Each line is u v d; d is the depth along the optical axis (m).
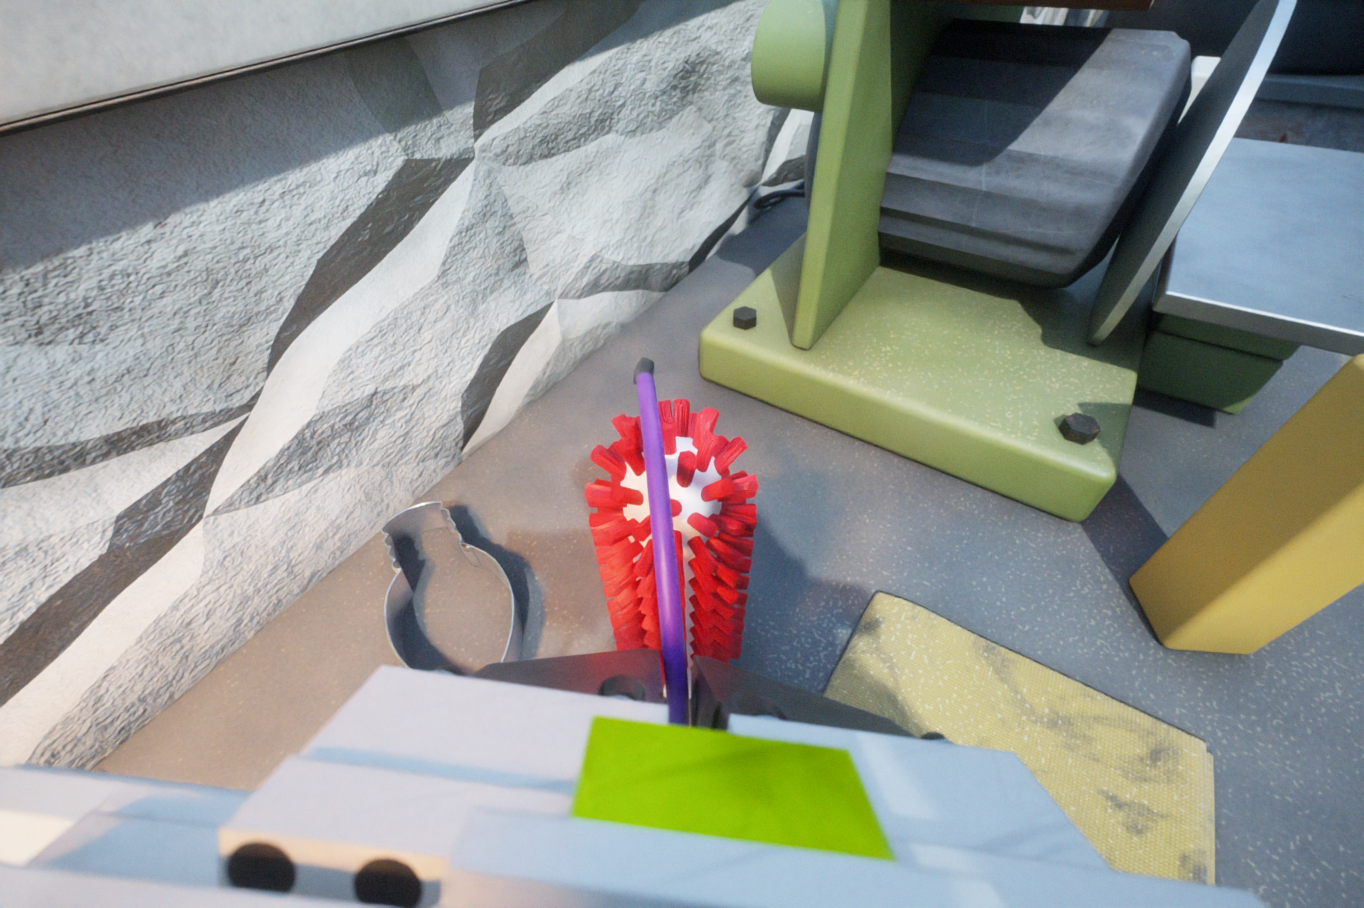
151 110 0.208
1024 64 0.333
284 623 0.314
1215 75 0.322
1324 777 0.247
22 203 0.191
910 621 0.293
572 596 0.319
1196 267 0.303
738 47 0.494
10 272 0.195
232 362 0.260
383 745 0.070
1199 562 0.265
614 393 0.435
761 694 0.111
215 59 0.203
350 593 0.325
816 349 0.389
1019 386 0.357
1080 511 0.328
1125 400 0.345
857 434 0.385
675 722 0.141
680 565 0.187
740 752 0.060
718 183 0.552
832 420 0.390
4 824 0.066
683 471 0.168
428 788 0.063
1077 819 0.234
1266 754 0.254
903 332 0.399
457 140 0.310
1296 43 1.621
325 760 0.065
